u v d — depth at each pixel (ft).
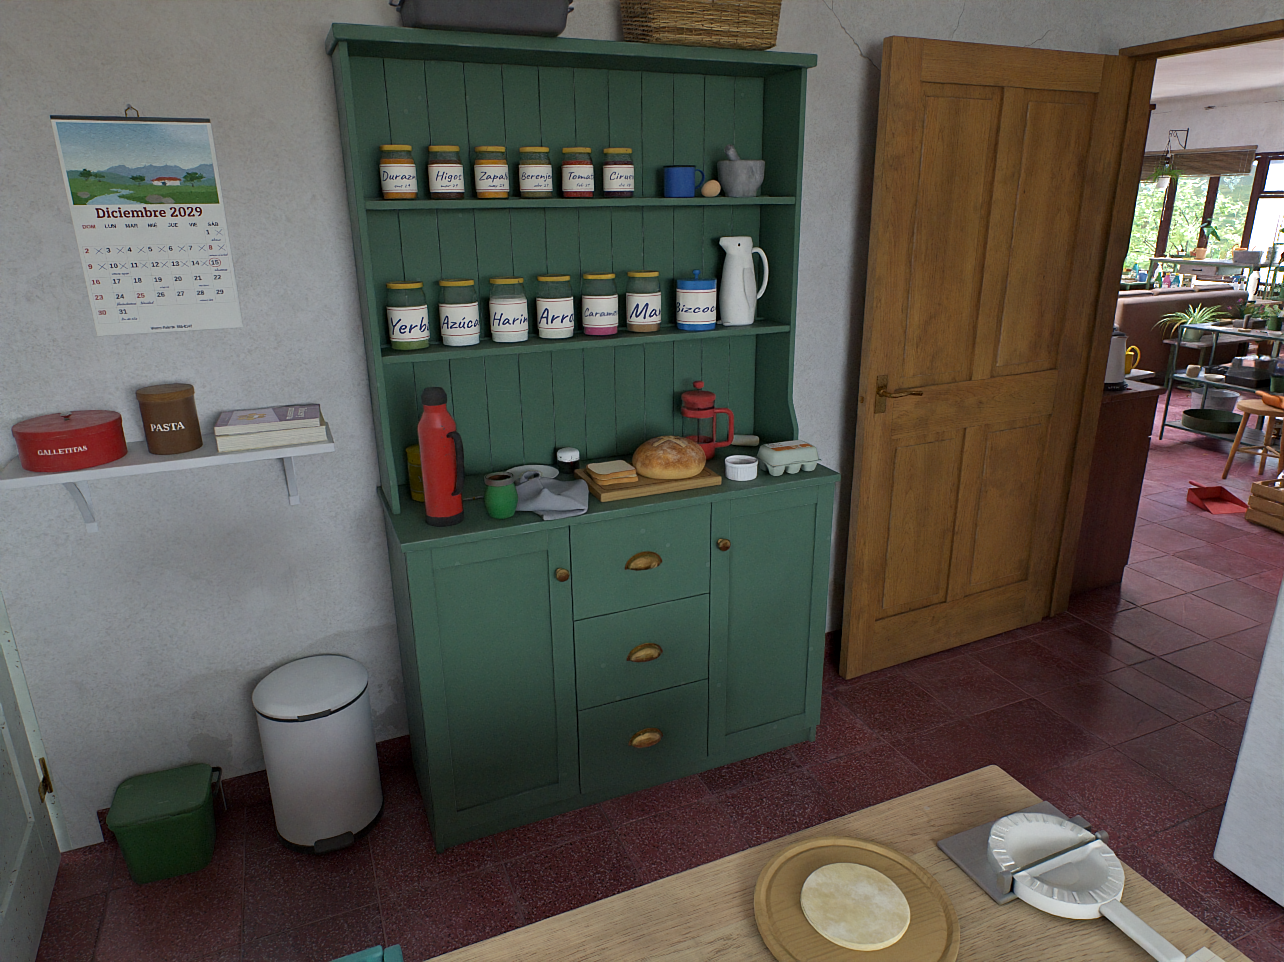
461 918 6.474
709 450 7.964
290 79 6.249
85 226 5.991
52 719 6.849
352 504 7.328
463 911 6.538
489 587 6.556
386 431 6.611
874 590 9.360
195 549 6.918
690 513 7.077
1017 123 8.390
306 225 6.567
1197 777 7.946
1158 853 7.036
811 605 7.916
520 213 7.138
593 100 7.114
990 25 8.534
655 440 7.359
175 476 6.702
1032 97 8.431
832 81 8.010
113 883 6.844
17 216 5.834
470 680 6.722
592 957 3.179
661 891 3.478
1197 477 16.325
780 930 3.213
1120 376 10.893
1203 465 17.058
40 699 6.771
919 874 3.476
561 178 7.192
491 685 6.811
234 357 6.628
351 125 5.909
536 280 7.356
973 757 8.265
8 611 6.501
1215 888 6.676
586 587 6.876
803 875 3.473
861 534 9.036
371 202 6.113
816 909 3.256
